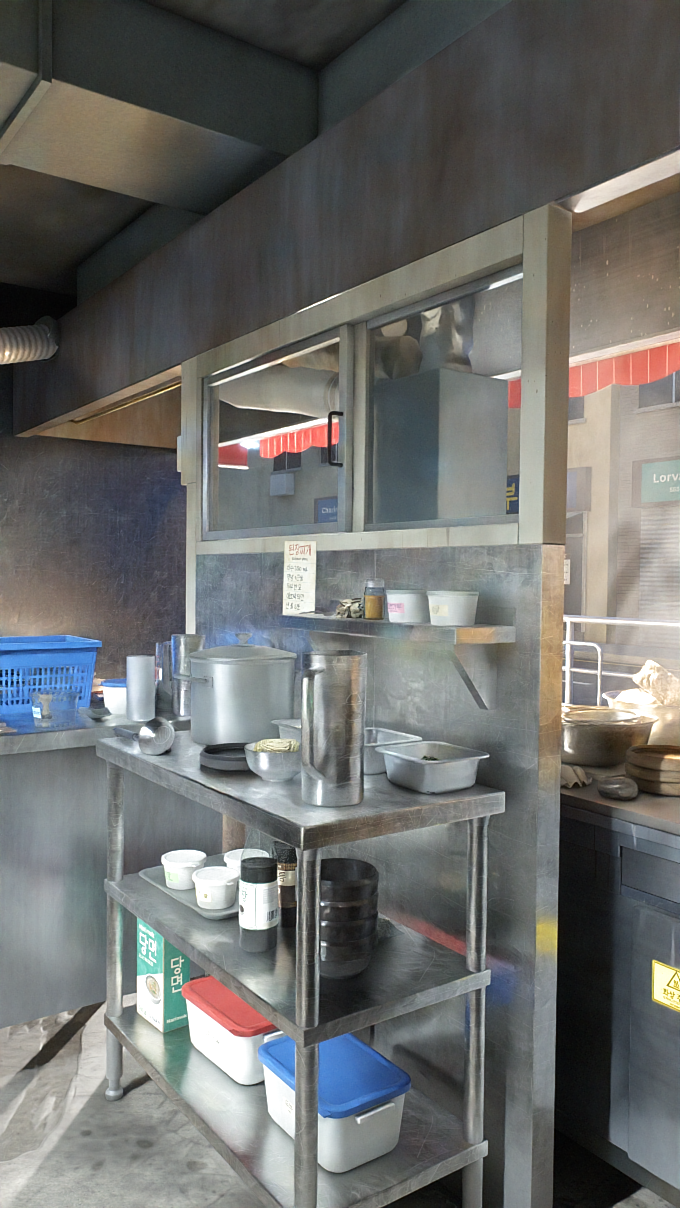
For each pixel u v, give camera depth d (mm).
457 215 1798
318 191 2199
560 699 1664
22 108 2156
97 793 2272
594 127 1523
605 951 1791
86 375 3521
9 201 3382
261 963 1685
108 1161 1919
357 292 2072
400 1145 1663
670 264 2499
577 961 1849
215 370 2644
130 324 3160
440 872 1855
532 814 1648
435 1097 1873
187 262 2789
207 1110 1765
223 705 2048
